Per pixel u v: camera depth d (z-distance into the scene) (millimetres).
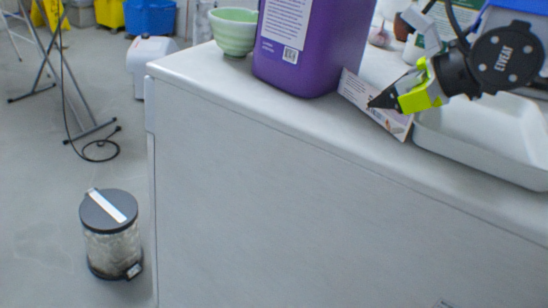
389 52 783
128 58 2337
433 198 381
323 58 491
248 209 577
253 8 3144
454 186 370
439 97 395
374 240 450
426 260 412
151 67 591
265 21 518
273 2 496
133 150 2003
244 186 562
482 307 386
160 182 702
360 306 507
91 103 2420
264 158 515
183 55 638
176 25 3776
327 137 443
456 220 371
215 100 531
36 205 1563
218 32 601
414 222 405
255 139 512
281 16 493
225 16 660
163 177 689
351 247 478
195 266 748
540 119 469
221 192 601
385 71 669
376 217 436
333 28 470
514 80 290
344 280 508
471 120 514
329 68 510
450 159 418
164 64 596
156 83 597
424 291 429
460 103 567
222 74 579
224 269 686
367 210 441
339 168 445
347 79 525
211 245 680
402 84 399
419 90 351
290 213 525
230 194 589
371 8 525
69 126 2152
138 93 2461
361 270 482
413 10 392
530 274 339
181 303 864
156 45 2464
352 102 523
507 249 345
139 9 3261
